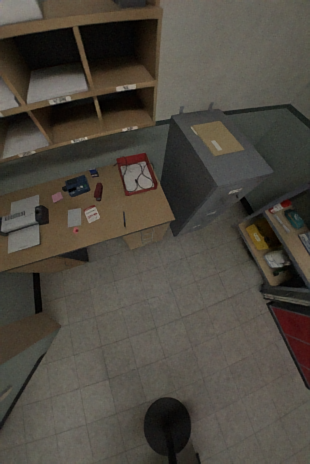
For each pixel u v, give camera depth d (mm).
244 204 1755
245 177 647
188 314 1331
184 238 1614
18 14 240
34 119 422
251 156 701
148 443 964
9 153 504
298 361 1102
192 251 1560
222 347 1225
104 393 1090
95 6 297
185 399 1081
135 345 1231
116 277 1452
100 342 1235
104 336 1254
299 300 1009
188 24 478
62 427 993
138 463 921
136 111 601
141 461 926
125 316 1320
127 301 1370
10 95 364
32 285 1302
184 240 1605
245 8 468
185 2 423
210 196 711
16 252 802
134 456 937
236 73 692
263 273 1371
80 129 553
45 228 861
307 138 950
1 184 878
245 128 1110
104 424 1010
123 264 1502
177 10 437
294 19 525
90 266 1488
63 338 1237
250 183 712
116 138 870
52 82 413
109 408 1052
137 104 623
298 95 912
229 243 1597
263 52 624
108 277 1451
